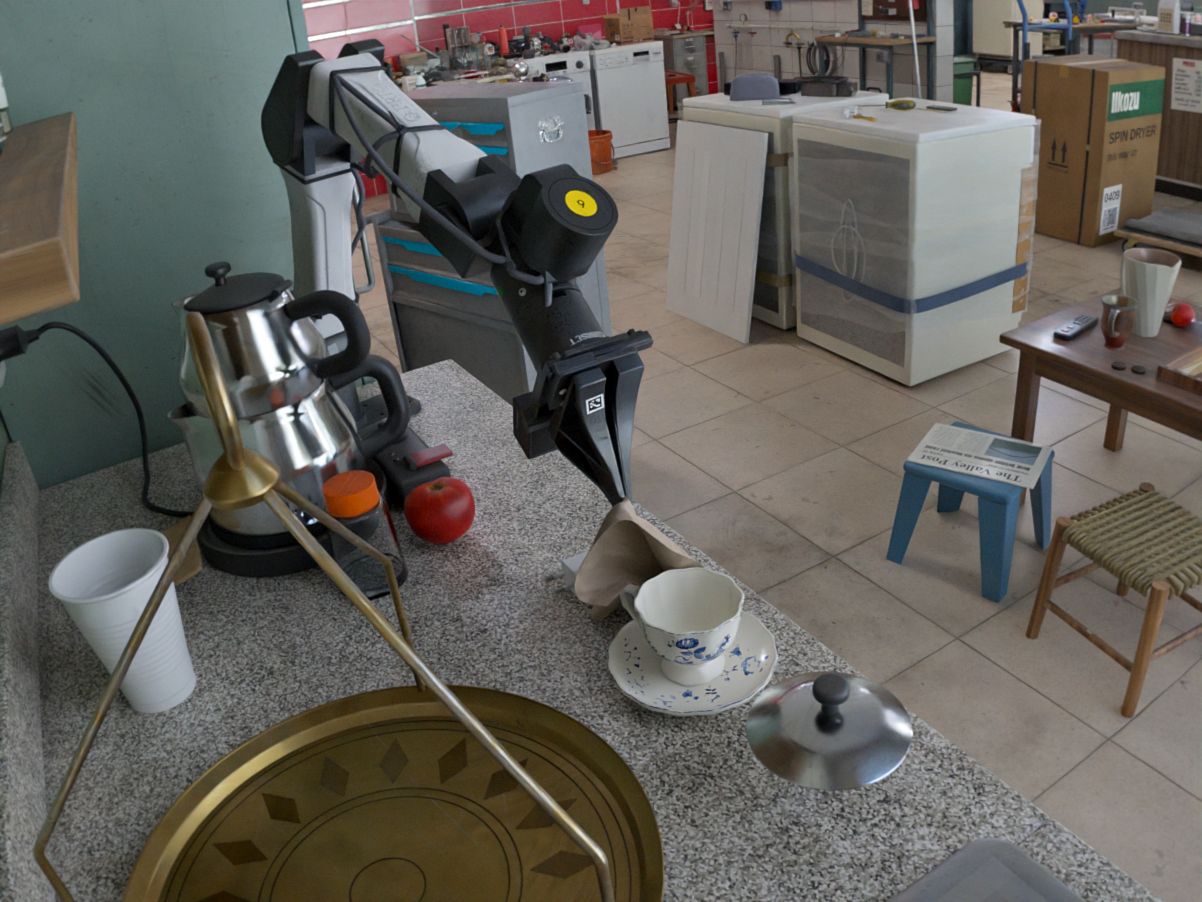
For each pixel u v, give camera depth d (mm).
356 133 713
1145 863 1368
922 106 3084
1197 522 1704
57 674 725
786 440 2806
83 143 960
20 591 762
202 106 1015
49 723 670
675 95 8962
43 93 916
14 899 442
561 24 8510
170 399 1123
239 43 1008
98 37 924
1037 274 3930
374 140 748
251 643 747
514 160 2251
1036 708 1728
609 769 580
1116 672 1777
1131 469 2451
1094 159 4022
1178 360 1885
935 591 2093
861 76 6411
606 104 6784
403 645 381
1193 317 2080
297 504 452
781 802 556
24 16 873
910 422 2828
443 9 7905
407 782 597
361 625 757
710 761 593
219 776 596
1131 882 462
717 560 2298
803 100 3334
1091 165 4049
